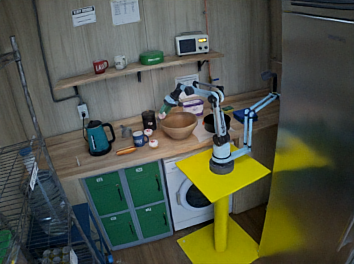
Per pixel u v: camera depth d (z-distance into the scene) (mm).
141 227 2048
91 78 1700
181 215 2181
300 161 1190
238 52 2223
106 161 1732
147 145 1874
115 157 1768
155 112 2200
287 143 1270
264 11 2115
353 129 820
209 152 1792
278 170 1404
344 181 909
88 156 1805
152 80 2086
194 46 1946
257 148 2086
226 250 2009
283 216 1430
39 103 1832
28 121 1855
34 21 1547
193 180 1546
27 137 1907
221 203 1716
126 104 2102
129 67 1835
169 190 2010
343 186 918
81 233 1333
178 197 2033
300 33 968
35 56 1664
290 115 1196
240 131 1936
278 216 1488
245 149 1624
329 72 876
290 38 1041
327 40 835
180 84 1677
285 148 1297
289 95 1166
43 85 1785
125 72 1764
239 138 1975
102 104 2031
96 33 1765
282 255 1501
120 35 1836
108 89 1994
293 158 1244
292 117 1184
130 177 1796
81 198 1743
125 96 2069
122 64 1790
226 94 2375
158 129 2074
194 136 1930
